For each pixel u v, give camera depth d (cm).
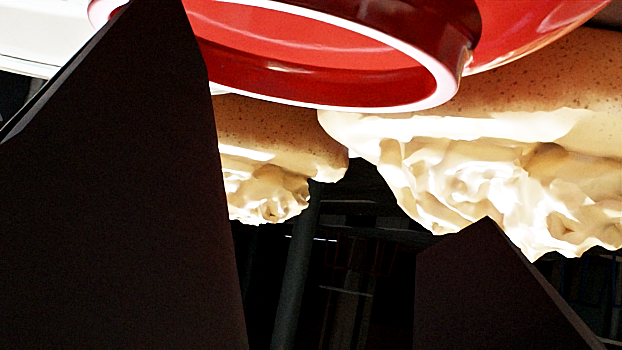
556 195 21.7
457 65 9.9
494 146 23.0
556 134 21.2
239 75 12.9
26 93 86.0
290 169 36.7
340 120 25.2
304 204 37.6
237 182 37.6
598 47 20.6
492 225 8.8
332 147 36.1
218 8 10.6
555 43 21.1
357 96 12.6
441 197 25.7
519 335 7.9
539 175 22.1
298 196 37.3
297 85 13.0
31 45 30.1
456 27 9.6
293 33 11.1
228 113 34.9
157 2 5.7
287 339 262.2
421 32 9.1
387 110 12.3
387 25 8.8
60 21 28.9
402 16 8.9
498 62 11.3
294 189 36.8
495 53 10.7
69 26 29.0
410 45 9.0
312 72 12.9
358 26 8.7
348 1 8.6
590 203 21.6
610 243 23.2
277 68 13.0
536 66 21.0
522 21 9.7
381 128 24.2
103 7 9.8
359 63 11.9
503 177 23.8
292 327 263.3
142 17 5.1
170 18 5.6
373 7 8.7
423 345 8.7
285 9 8.6
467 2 9.1
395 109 12.2
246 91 12.9
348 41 11.0
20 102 86.0
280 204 36.9
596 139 20.8
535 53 21.2
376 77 12.4
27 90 86.0
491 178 23.9
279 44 11.7
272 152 35.0
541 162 22.6
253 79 13.0
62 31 29.3
